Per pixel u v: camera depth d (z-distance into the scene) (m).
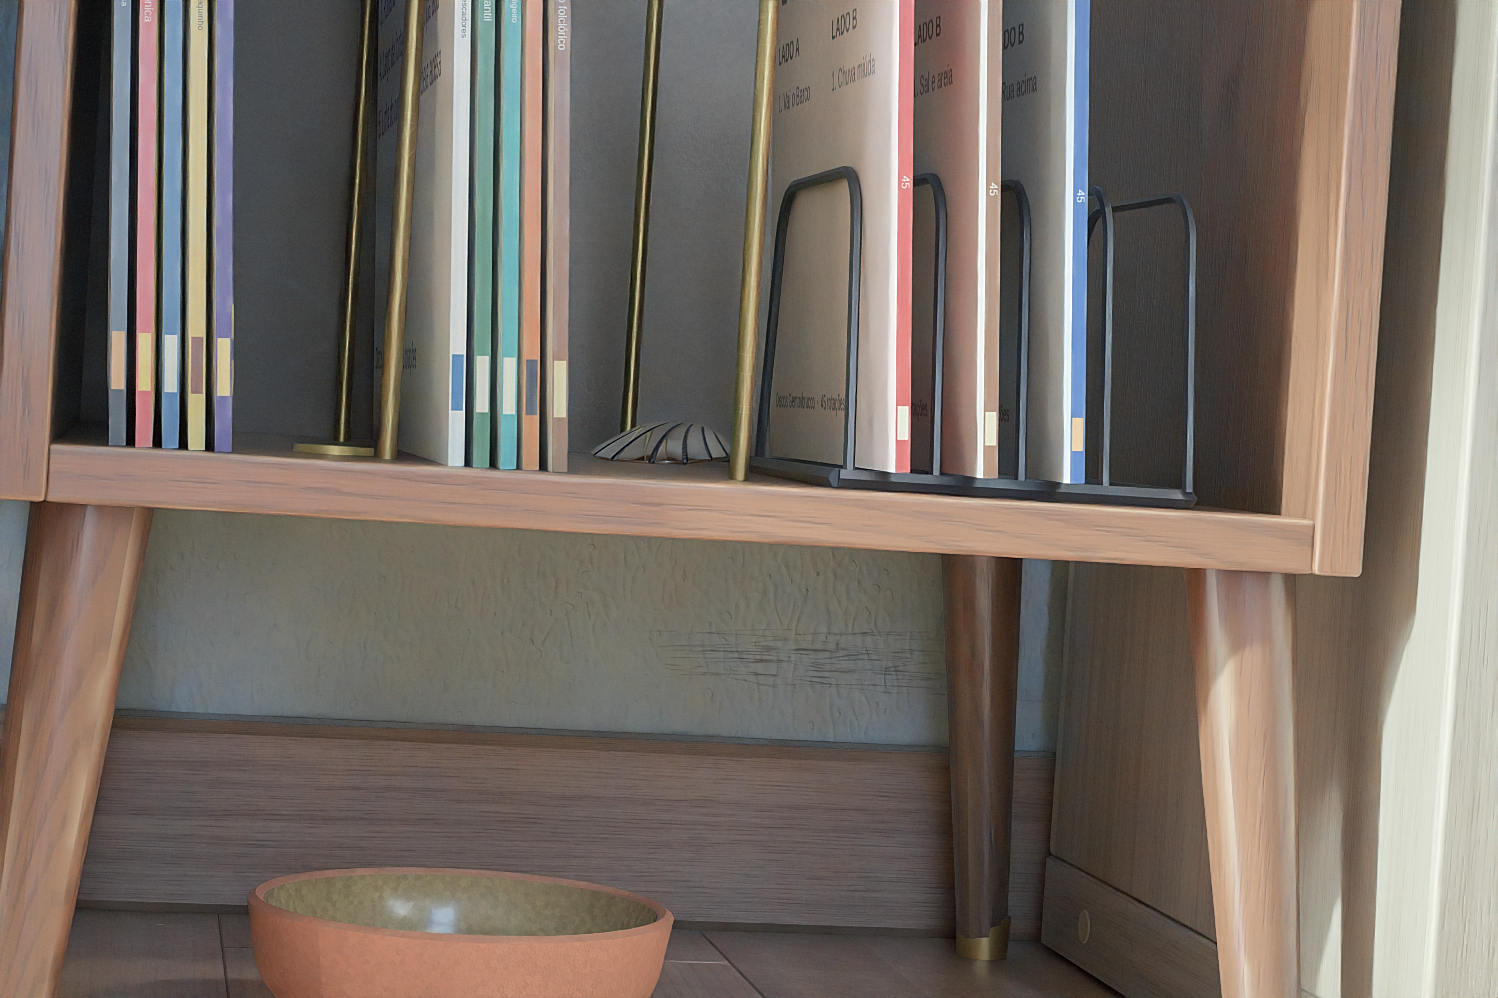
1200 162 1.045
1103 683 1.231
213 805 1.242
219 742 1.241
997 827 1.250
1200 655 0.941
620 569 1.282
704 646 1.290
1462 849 0.909
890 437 0.915
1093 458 1.143
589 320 1.243
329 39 1.220
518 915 1.043
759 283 0.948
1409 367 0.950
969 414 0.927
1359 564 0.924
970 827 1.250
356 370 1.227
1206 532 0.917
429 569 1.268
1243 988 0.934
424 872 1.044
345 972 0.929
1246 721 0.933
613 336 1.245
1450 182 0.928
